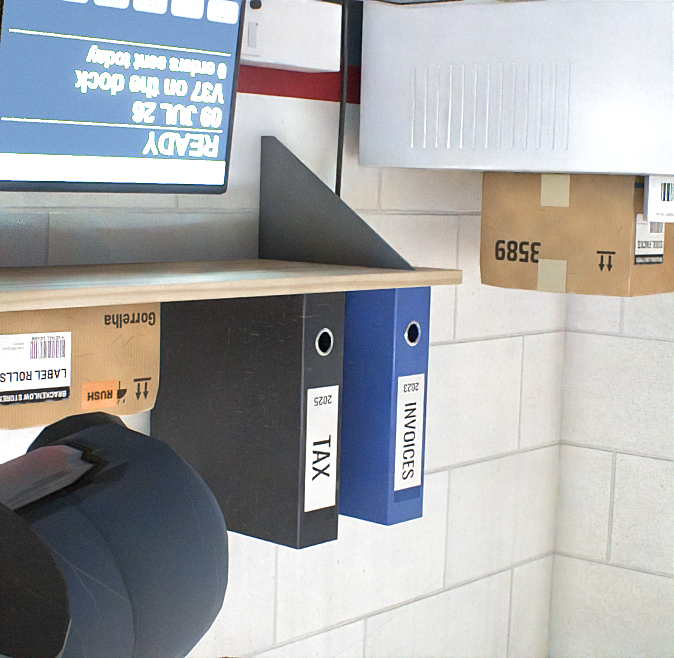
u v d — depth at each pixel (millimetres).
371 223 2267
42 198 1760
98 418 101
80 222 1811
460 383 2499
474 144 2006
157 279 1571
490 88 1982
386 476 1867
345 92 2109
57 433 99
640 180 2038
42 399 1508
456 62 2017
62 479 90
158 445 96
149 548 89
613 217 2044
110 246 1854
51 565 82
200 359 1835
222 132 1711
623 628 2710
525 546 2720
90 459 93
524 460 2687
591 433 2733
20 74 1467
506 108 1967
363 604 2342
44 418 1514
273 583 2163
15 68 1460
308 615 2235
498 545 2645
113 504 89
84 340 1544
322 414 1746
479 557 2599
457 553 2542
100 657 84
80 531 86
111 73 1561
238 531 1805
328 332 1739
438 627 2518
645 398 2652
